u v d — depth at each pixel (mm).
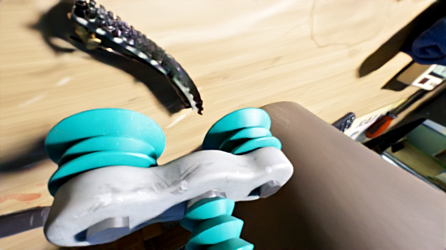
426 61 229
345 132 403
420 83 295
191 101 138
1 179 139
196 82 148
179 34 116
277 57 165
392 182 136
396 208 121
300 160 153
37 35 91
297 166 150
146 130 55
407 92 382
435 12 218
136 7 98
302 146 161
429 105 500
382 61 250
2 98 104
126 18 99
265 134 69
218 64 145
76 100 119
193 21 114
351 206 124
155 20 106
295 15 142
